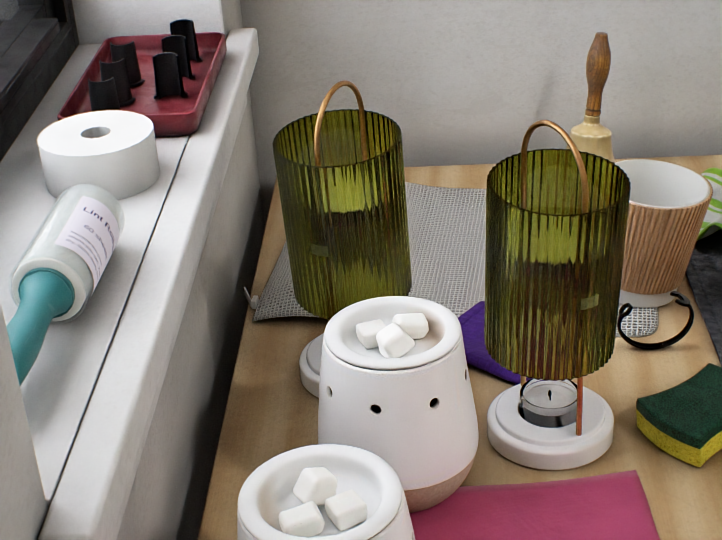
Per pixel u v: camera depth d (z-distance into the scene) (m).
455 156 1.513
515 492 0.972
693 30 1.428
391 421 0.894
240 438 1.053
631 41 1.437
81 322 0.838
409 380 0.884
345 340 0.934
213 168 1.048
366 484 0.790
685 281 1.229
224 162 1.103
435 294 1.236
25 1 1.248
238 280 1.351
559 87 1.467
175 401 1.013
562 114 1.482
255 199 1.498
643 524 0.932
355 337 0.944
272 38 1.450
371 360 0.885
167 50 1.196
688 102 1.470
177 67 1.154
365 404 0.894
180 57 1.203
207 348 1.159
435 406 0.901
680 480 0.974
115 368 0.787
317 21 1.439
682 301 1.100
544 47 1.444
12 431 0.629
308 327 1.197
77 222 0.855
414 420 0.896
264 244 1.346
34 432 0.734
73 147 0.988
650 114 1.479
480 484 0.984
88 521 0.663
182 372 1.044
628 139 1.495
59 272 0.816
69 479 0.694
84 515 0.667
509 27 1.434
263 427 1.064
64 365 0.794
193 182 1.015
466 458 0.934
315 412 1.079
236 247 1.345
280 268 1.276
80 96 1.163
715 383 1.029
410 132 1.500
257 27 1.444
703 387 1.026
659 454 1.003
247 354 1.163
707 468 0.984
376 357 0.890
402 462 0.906
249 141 1.466
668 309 1.187
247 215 1.431
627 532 0.926
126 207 0.983
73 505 0.675
